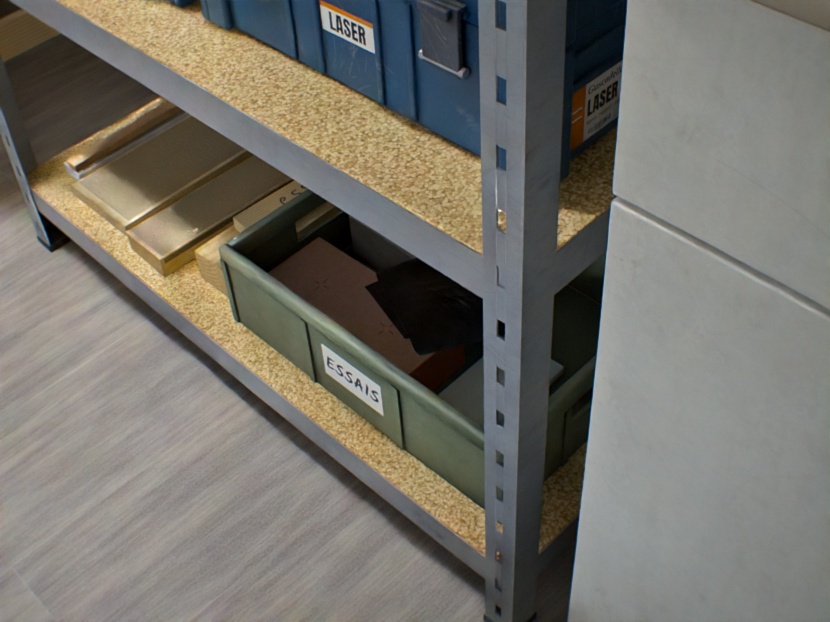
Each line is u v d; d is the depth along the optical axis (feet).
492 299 2.436
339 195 2.703
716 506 2.142
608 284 2.025
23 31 5.060
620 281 1.994
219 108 2.930
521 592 3.266
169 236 4.242
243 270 3.677
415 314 3.641
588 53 2.403
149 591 3.630
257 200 4.389
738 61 1.529
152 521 3.845
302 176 2.791
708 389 1.970
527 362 2.519
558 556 3.656
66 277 4.831
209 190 4.440
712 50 1.553
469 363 3.772
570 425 3.306
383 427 3.549
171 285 4.180
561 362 3.750
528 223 2.216
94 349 4.492
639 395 2.137
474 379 3.674
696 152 1.685
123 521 3.849
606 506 2.454
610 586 2.644
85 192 4.548
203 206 4.366
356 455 3.546
